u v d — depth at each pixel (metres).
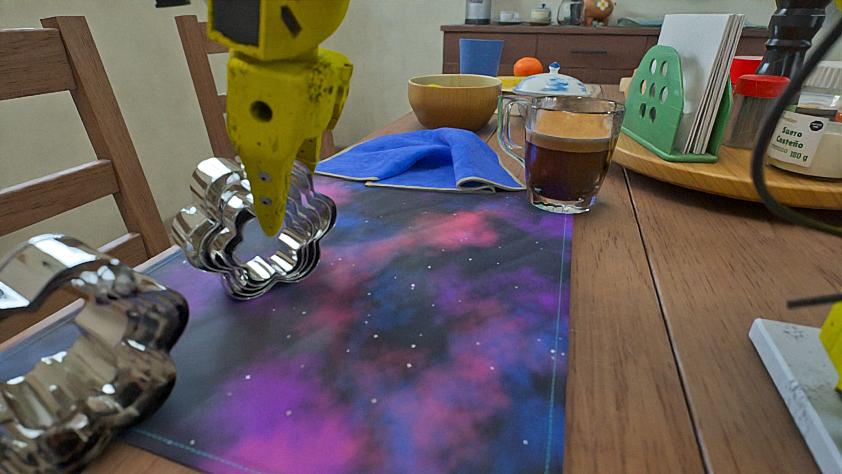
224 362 0.218
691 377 0.213
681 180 0.396
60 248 0.156
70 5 1.484
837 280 0.293
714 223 0.372
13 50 0.447
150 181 1.877
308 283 0.282
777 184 0.356
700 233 0.355
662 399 0.201
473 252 0.320
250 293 0.265
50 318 0.251
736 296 0.275
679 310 0.262
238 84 0.182
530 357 0.222
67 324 0.243
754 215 0.387
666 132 0.428
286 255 0.289
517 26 2.029
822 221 0.377
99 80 0.522
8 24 1.330
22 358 0.219
